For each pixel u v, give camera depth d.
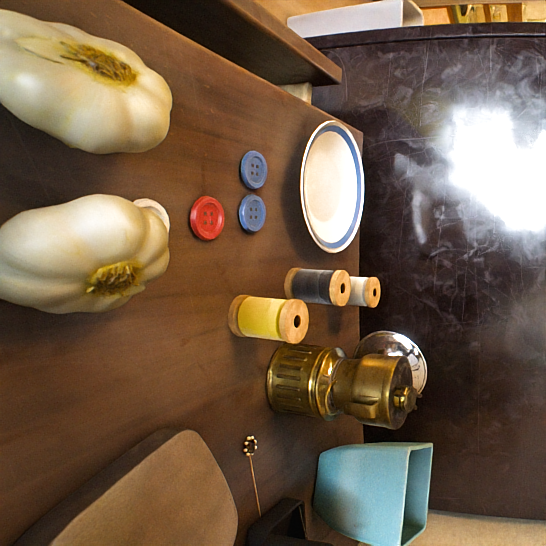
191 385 0.194
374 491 0.300
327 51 0.459
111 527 0.136
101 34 0.140
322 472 0.320
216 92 0.202
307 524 0.306
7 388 0.119
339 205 0.358
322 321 0.344
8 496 0.122
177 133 0.179
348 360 0.282
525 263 0.449
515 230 0.448
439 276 0.461
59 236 0.106
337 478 0.311
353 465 0.311
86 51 0.114
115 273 0.122
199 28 0.249
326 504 0.305
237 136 0.224
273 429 0.268
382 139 0.458
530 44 0.431
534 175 0.441
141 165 0.161
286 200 0.283
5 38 0.103
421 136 0.453
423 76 0.448
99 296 0.125
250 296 0.241
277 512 0.250
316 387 0.258
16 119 0.119
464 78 0.442
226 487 0.195
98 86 0.112
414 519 0.357
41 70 0.102
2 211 0.116
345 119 0.462
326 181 0.331
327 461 0.321
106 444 0.148
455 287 0.460
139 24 0.154
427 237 0.460
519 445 0.464
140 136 0.125
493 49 0.436
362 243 0.469
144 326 0.166
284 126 0.272
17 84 0.100
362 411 0.248
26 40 0.104
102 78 0.114
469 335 0.462
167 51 0.168
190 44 0.180
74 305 0.120
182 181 0.185
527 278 0.450
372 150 0.460
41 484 0.129
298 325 0.243
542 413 0.458
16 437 0.122
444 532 0.454
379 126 0.457
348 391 0.261
